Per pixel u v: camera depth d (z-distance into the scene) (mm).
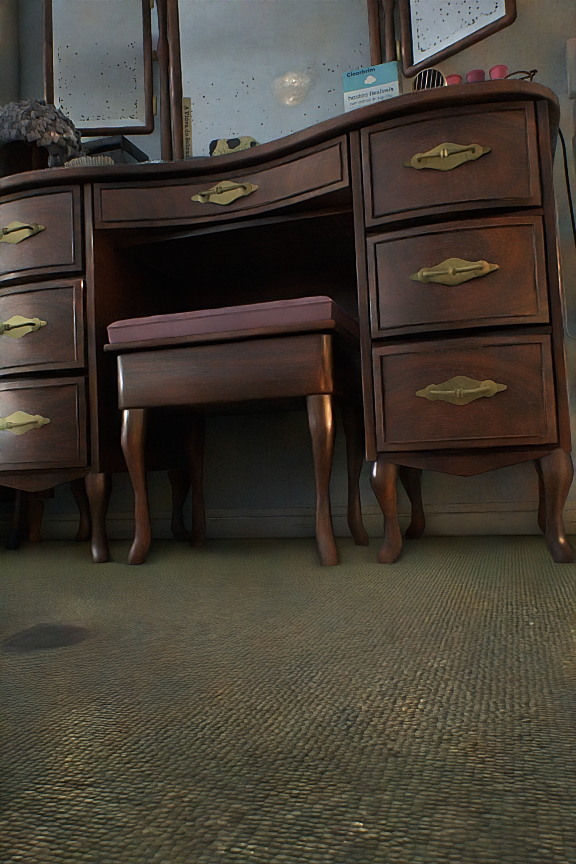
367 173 1145
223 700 503
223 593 933
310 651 625
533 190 1076
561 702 467
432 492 1519
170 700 508
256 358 1181
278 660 600
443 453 1113
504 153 1080
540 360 1062
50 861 301
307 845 305
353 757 396
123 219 1315
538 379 1060
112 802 353
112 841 316
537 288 1064
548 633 648
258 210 1273
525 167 1078
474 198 1081
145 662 612
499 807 331
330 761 392
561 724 429
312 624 730
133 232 1344
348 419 1391
